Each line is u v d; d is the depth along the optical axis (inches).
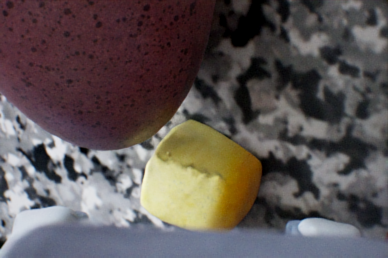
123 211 8.87
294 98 7.17
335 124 7.05
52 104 5.96
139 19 5.58
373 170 7.01
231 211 7.26
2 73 5.89
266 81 7.26
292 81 7.11
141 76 5.89
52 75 5.71
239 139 7.66
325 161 7.24
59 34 5.47
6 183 9.80
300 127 7.25
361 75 6.73
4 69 5.82
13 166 9.60
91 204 9.10
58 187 9.30
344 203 7.30
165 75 6.04
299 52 6.97
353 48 6.68
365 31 6.56
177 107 6.60
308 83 7.04
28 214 5.37
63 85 5.78
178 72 6.15
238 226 8.07
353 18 6.58
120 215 8.92
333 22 6.69
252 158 7.56
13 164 9.59
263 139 7.51
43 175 9.36
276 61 7.12
